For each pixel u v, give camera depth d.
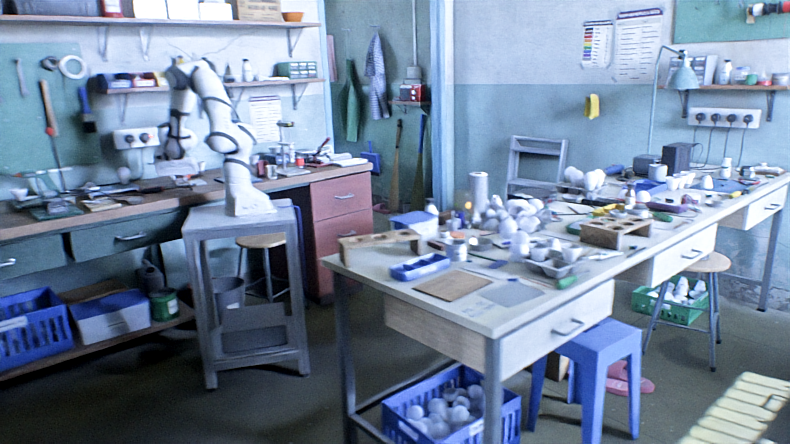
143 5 2.630
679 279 3.370
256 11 2.997
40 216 2.164
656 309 2.541
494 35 4.003
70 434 2.181
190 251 2.243
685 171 2.487
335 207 3.107
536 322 1.432
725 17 2.876
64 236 2.354
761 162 2.841
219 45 3.104
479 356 1.413
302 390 2.419
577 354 1.857
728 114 2.934
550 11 3.629
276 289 3.541
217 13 2.884
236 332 2.444
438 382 2.098
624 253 1.746
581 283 1.526
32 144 2.599
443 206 4.607
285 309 3.241
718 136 3.035
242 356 2.436
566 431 2.088
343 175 3.390
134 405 2.356
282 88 3.415
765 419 2.114
